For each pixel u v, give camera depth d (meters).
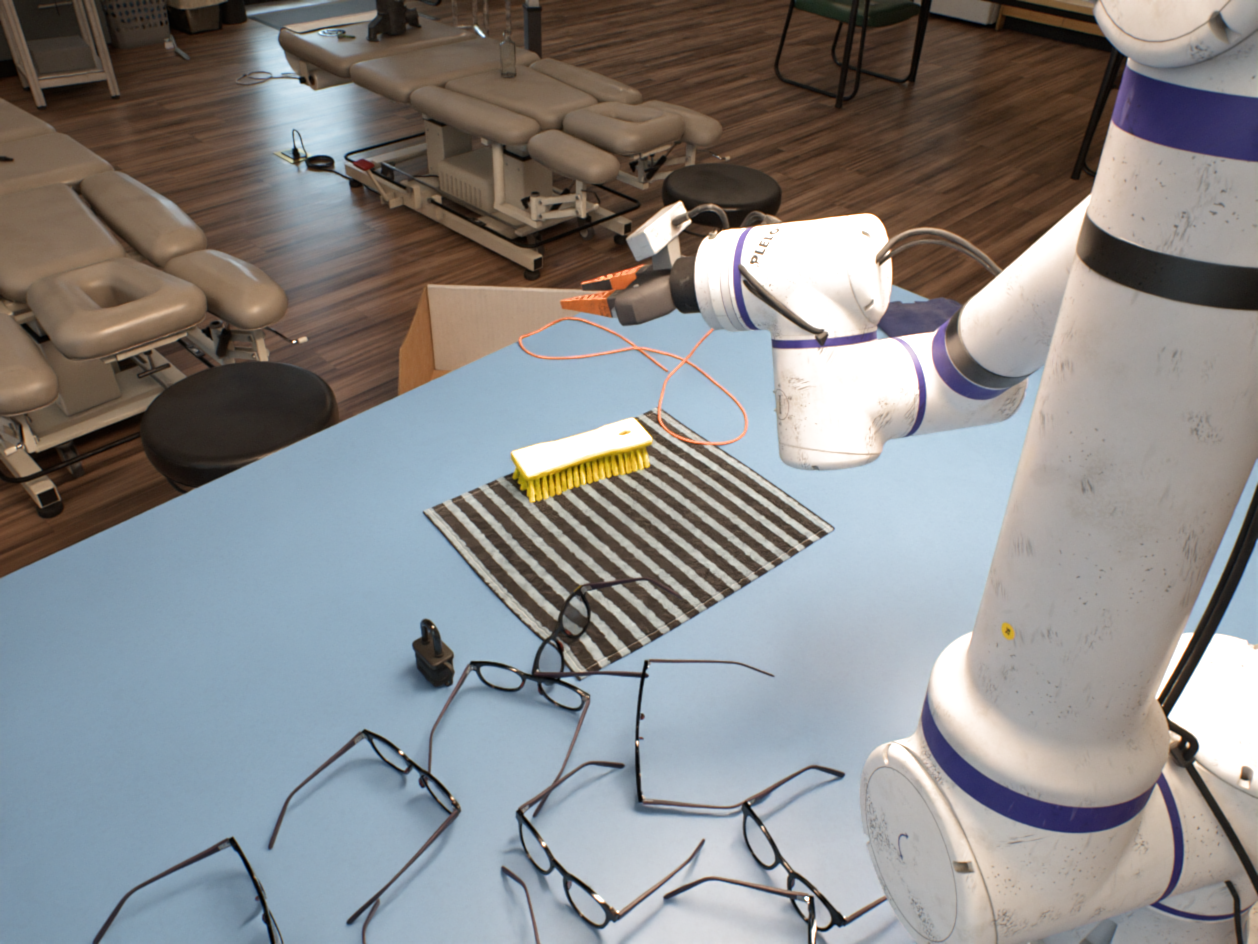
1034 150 4.941
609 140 3.162
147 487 2.606
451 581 1.237
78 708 1.063
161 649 1.132
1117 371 0.497
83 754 1.017
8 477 2.366
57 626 1.154
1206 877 0.720
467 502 1.355
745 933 0.892
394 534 1.303
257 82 5.354
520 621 1.187
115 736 1.036
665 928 0.893
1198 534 0.530
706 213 2.958
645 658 1.147
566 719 1.074
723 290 0.931
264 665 1.119
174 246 2.406
